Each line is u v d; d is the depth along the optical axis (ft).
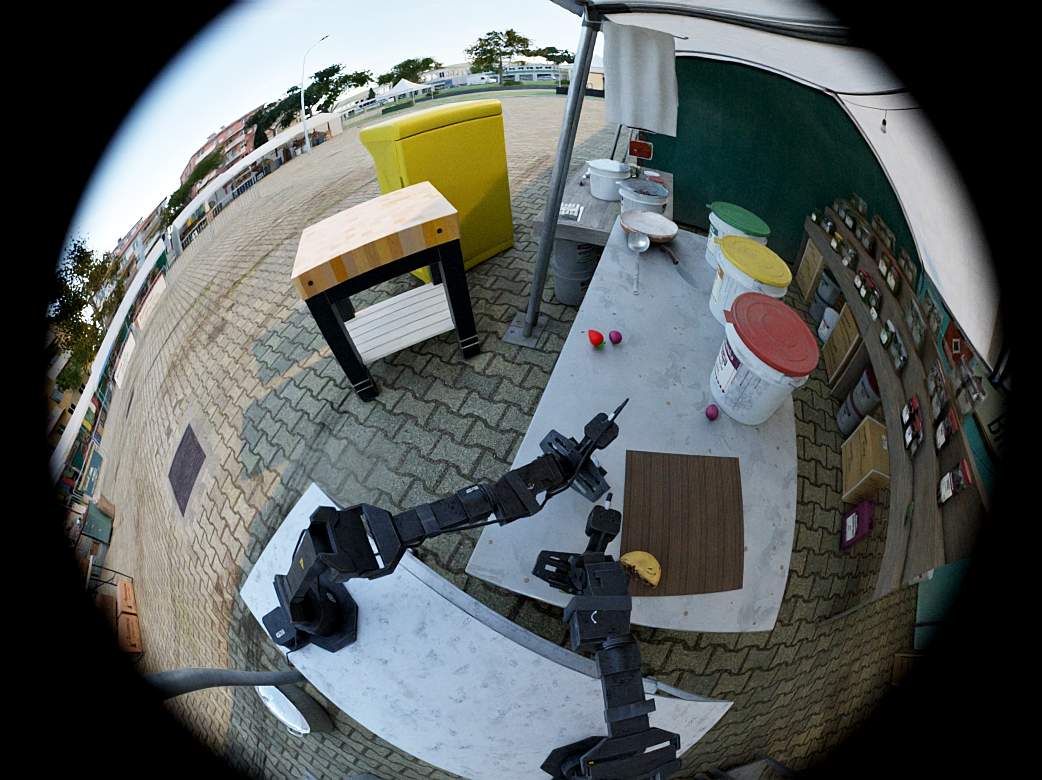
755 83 4.048
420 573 3.589
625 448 2.431
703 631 1.556
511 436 5.543
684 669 3.044
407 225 4.181
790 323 2.094
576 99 3.066
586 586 1.195
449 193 6.636
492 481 5.098
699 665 3.022
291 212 14.839
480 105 5.548
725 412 2.543
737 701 2.196
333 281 4.127
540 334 6.856
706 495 2.140
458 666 1.566
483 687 1.470
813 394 5.654
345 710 1.126
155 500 3.926
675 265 3.780
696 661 3.083
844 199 5.016
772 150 6.125
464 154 6.210
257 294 9.196
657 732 0.511
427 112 5.022
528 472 1.640
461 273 5.145
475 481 5.105
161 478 4.546
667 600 1.741
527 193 11.623
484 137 6.217
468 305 5.664
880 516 3.368
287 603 1.260
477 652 1.637
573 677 1.503
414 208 4.561
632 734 0.540
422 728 1.171
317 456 5.380
